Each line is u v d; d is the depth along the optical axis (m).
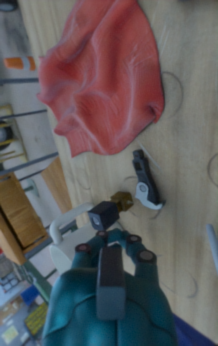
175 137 0.240
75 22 0.249
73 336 0.103
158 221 0.320
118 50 0.238
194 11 0.178
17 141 2.852
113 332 0.093
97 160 0.369
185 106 0.217
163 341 0.109
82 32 0.249
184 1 0.179
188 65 0.199
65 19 0.287
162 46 0.209
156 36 0.209
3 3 1.559
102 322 0.095
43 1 0.303
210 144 0.215
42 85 0.316
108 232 0.224
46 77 0.296
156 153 0.270
